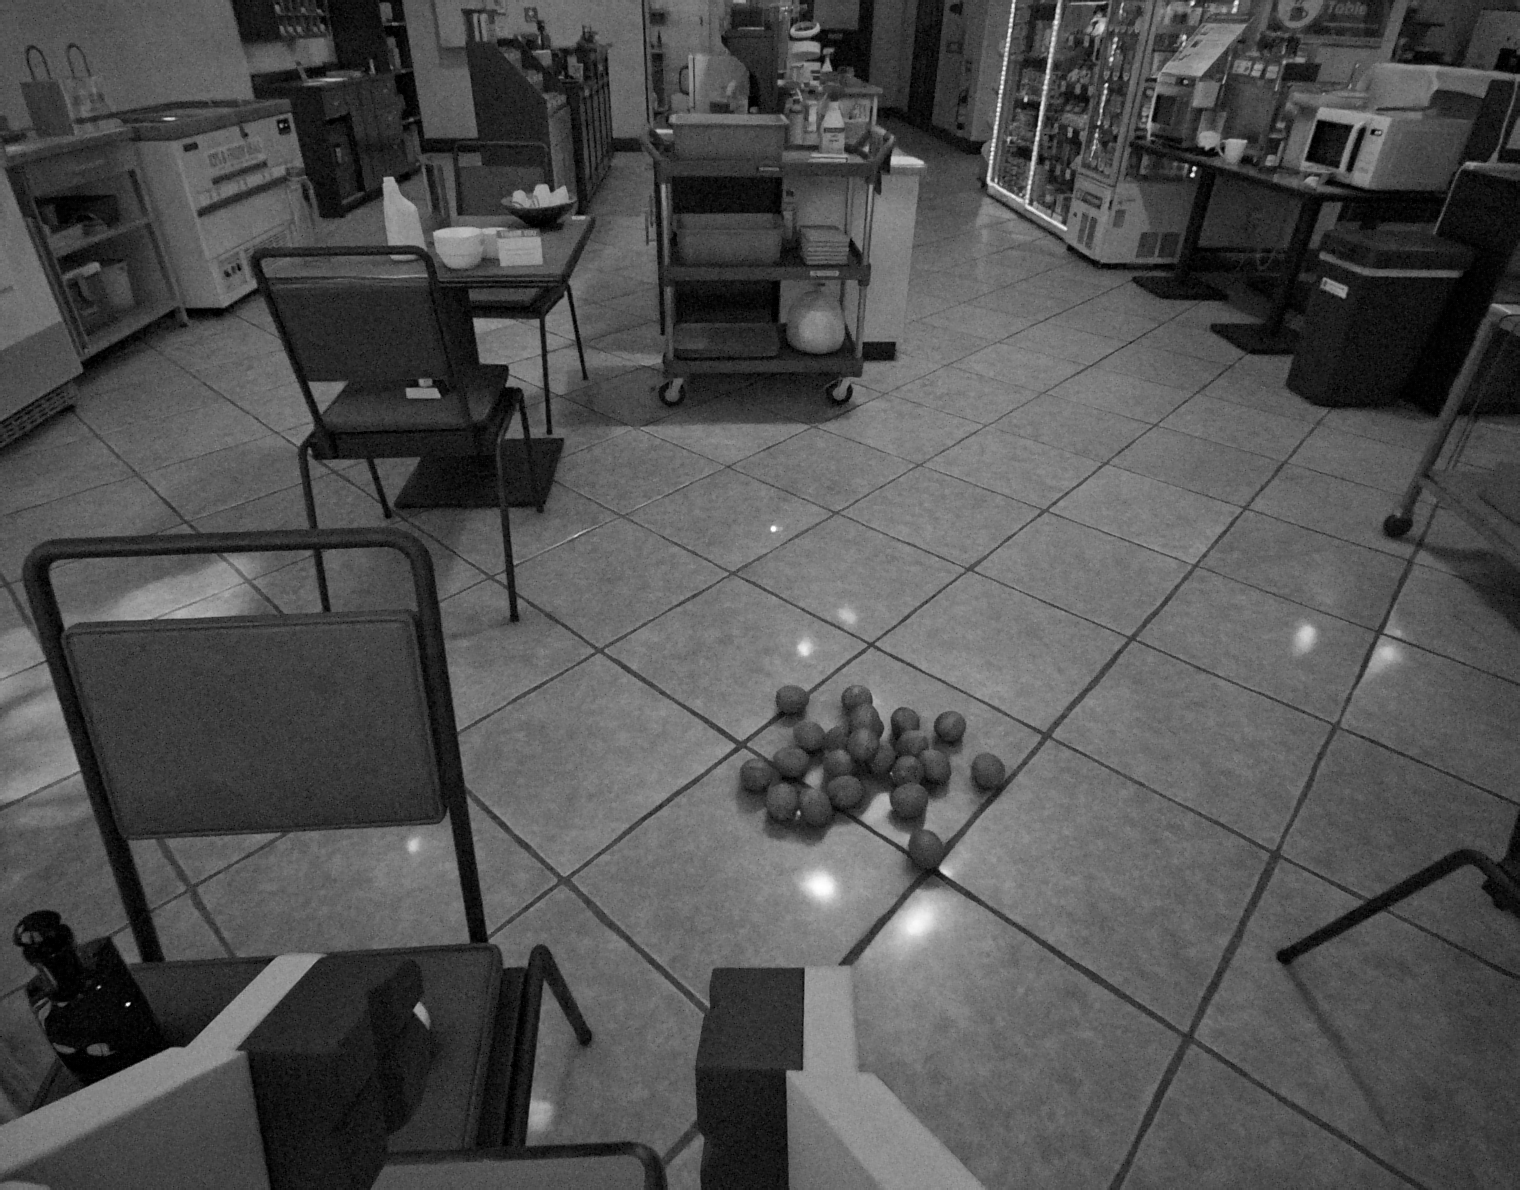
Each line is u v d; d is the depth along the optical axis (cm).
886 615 213.4
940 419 317.5
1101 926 140.5
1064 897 145.2
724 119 301.7
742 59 313.5
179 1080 7.2
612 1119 114.5
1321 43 454.1
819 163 277.4
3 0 353.4
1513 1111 115.3
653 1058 121.5
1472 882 148.0
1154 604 219.0
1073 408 328.9
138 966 82.7
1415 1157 110.8
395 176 718.2
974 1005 128.9
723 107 361.4
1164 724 181.5
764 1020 8.0
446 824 156.3
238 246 422.1
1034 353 382.4
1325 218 505.3
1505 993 130.4
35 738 172.2
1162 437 307.4
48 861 147.0
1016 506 261.9
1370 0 443.8
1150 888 146.8
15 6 361.0
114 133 345.8
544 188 260.0
